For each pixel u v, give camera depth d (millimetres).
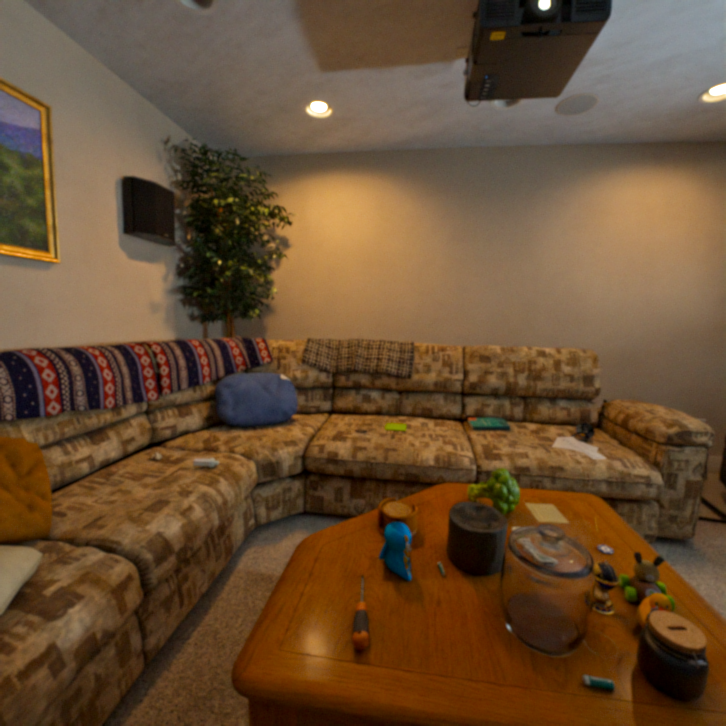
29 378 1220
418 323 2876
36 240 1534
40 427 1256
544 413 2295
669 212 2520
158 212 2103
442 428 2218
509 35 1290
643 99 2010
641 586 797
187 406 1974
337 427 2193
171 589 1160
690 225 2510
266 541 1735
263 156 2892
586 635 713
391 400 2449
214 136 2585
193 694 1007
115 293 1996
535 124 2322
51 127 1551
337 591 823
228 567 1543
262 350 2383
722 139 2392
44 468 1120
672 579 875
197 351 2028
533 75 1500
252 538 1755
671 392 2664
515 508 1214
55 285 1652
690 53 1643
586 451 1842
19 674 659
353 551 969
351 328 2960
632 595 793
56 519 1113
